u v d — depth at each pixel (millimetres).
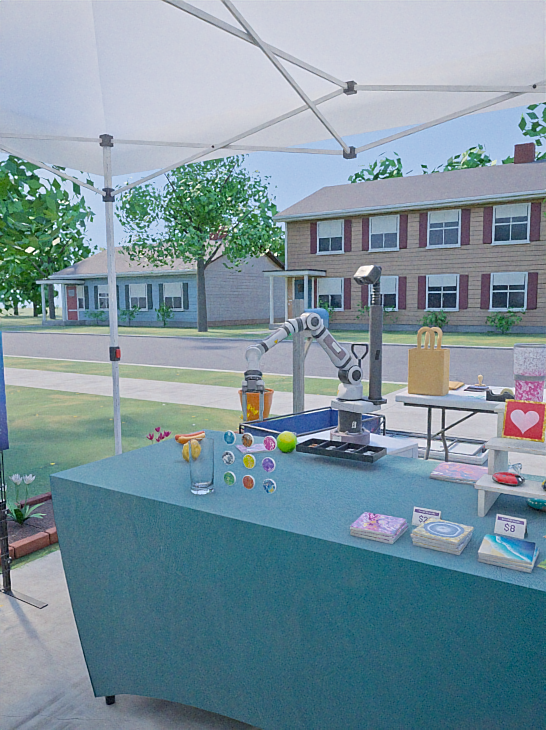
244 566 1438
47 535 3061
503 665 1124
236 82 2389
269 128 2538
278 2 1947
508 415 1505
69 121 2811
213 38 2170
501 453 1582
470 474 1731
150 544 1608
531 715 1110
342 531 1349
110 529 1690
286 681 1427
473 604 1139
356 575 1272
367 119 2297
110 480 1751
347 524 1391
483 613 1131
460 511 1471
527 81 1985
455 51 2048
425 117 2179
